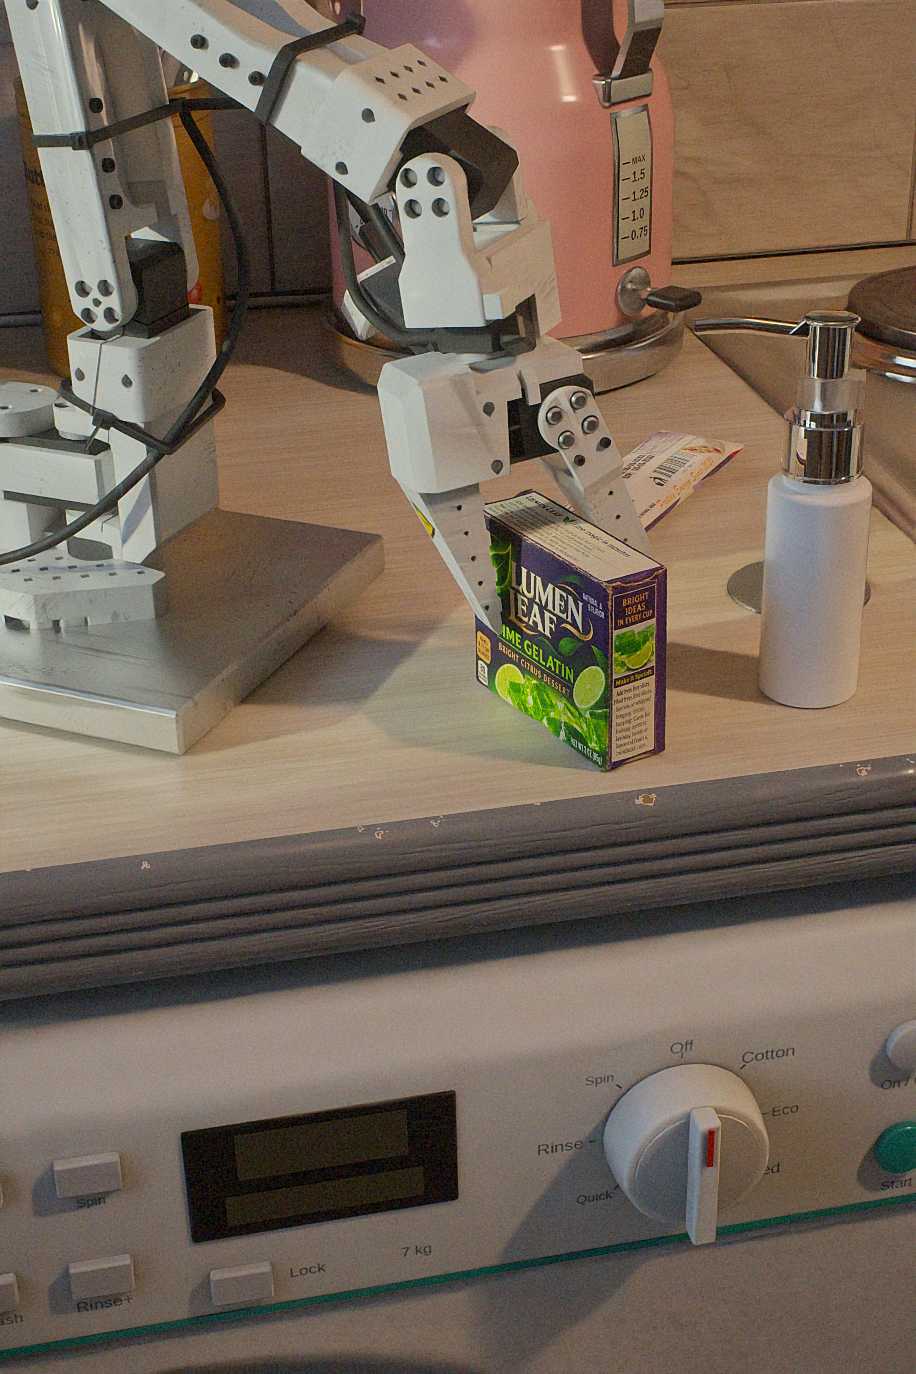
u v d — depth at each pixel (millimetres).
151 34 661
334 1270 728
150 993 697
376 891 674
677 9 1187
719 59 1205
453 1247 735
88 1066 676
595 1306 769
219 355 737
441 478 678
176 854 662
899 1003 728
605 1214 744
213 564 822
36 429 777
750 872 704
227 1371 753
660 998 711
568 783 697
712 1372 799
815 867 709
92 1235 697
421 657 785
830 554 711
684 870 698
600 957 712
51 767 714
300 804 688
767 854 702
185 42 657
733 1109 705
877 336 1075
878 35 1219
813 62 1218
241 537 846
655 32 980
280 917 671
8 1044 675
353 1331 748
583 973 708
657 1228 753
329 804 688
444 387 668
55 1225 692
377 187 651
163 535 758
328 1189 708
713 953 717
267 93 652
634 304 1039
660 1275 768
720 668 771
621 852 689
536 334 693
